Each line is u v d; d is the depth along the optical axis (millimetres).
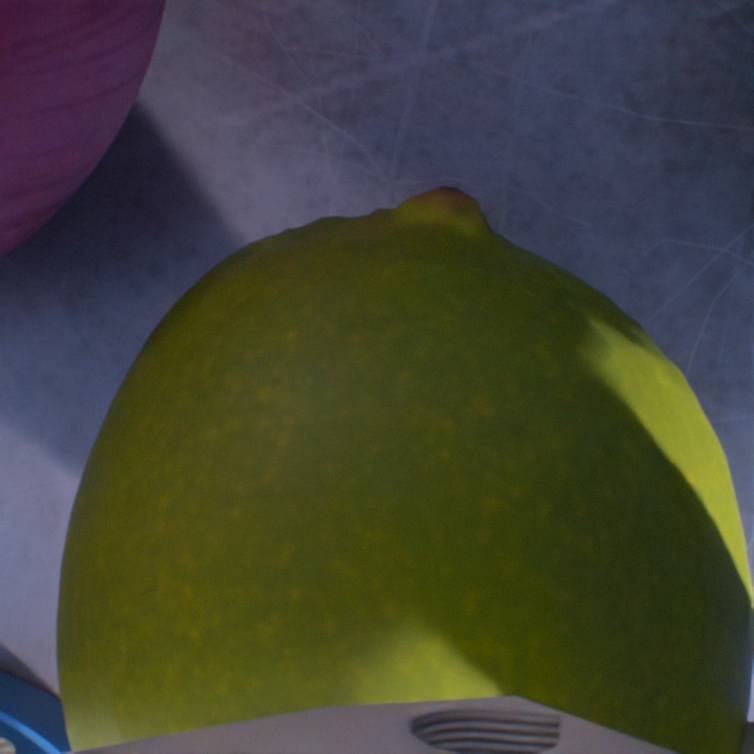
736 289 140
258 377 85
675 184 140
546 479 81
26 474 141
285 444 81
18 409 141
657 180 140
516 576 78
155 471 85
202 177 141
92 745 89
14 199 102
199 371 87
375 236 94
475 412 82
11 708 132
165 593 82
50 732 132
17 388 141
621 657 81
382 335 84
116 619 85
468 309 86
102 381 141
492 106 140
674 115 140
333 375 83
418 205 99
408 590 78
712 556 90
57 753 130
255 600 79
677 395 96
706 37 140
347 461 80
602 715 80
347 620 78
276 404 83
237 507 81
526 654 78
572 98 140
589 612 80
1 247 109
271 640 78
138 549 84
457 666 78
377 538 79
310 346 84
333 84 141
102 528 89
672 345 140
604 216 140
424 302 86
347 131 140
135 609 84
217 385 85
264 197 141
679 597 85
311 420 81
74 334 141
